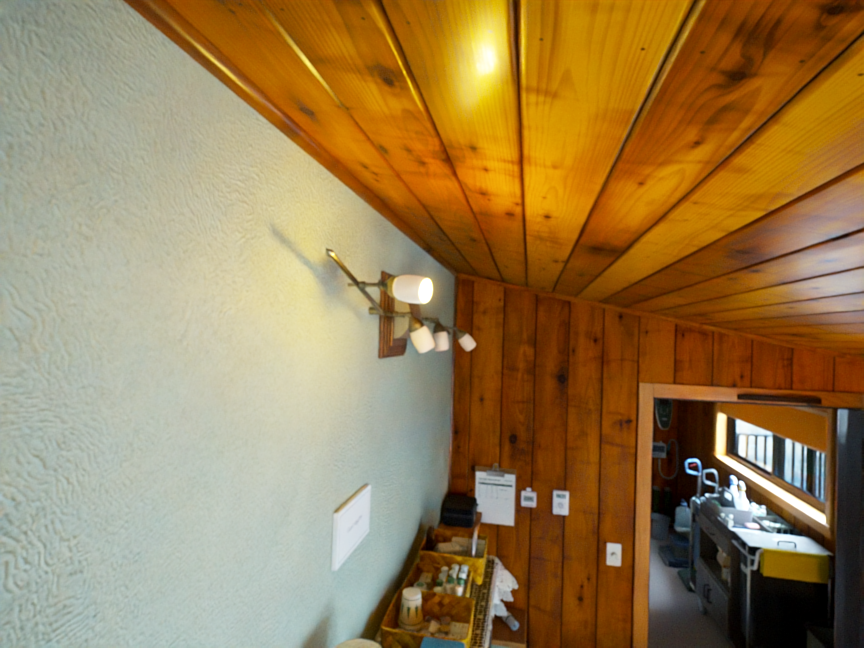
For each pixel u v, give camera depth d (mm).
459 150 771
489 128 660
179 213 587
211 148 643
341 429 1119
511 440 2636
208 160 637
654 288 1683
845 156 525
